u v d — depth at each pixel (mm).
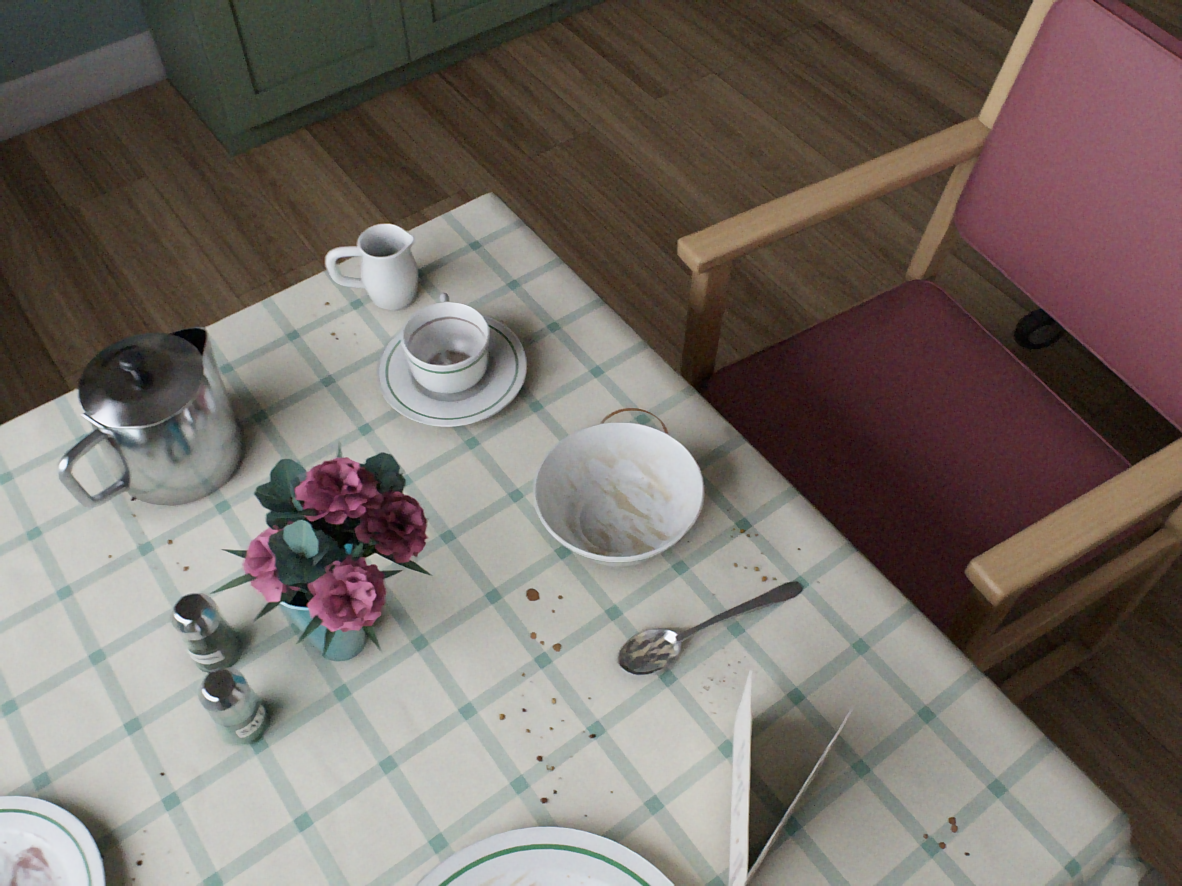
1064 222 1314
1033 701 1665
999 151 1374
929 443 1370
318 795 833
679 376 1080
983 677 894
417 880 797
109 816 823
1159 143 1180
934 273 1608
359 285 1120
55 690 882
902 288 1552
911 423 1388
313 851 808
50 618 919
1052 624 1336
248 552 738
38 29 2329
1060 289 1360
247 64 2205
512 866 786
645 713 873
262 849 809
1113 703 1664
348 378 1076
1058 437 1386
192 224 2275
